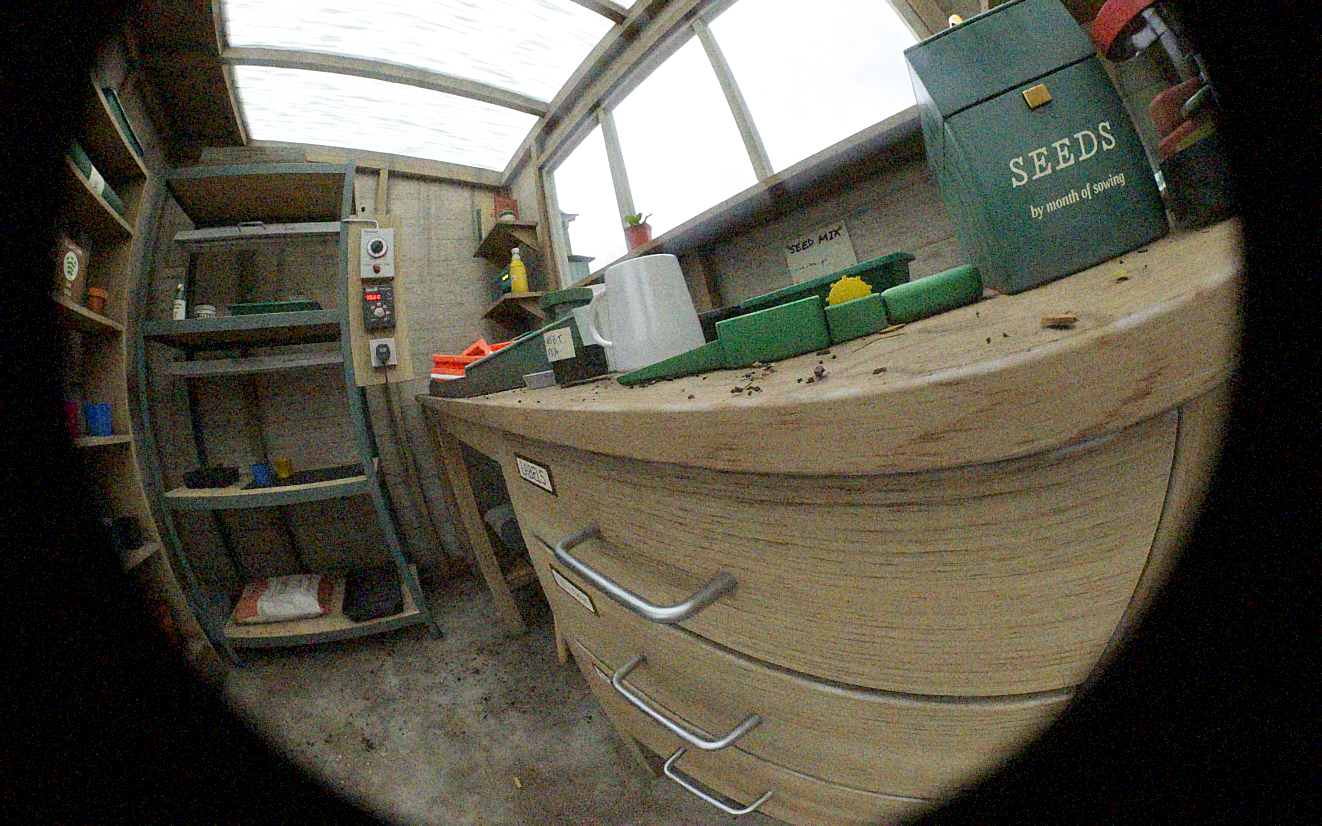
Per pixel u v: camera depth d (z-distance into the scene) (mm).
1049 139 88
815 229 677
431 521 1187
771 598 113
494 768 207
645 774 233
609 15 993
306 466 896
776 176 611
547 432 223
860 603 83
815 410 91
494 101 1290
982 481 62
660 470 163
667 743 178
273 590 433
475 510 857
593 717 416
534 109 1400
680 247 899
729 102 777
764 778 83
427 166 1596
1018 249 109
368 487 767
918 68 135
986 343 69
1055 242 93
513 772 207
